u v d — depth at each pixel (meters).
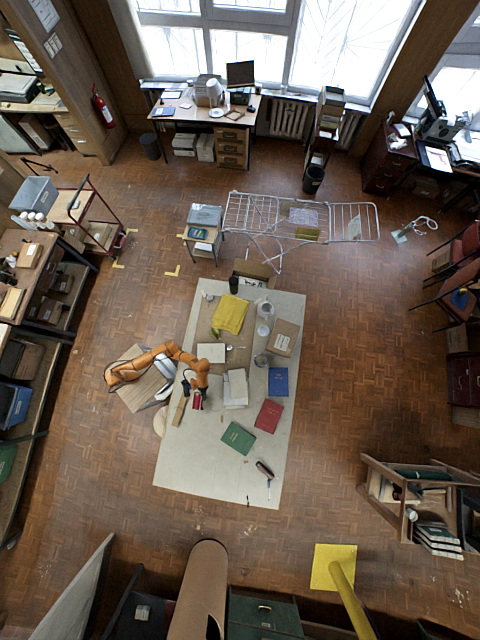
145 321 2.384
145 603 1.460
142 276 2.531
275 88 2.474
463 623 1.608
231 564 1.744
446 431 2.043
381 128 2.430
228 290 1.664
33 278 1.661
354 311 2.413
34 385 1.977
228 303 1.626
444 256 2.386
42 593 1.658
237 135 2.449
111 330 2.357
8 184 1.746
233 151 2.676
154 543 1.791
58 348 2.093
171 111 2.328
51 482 1.920
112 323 2.378
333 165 3.033
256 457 1.355
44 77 2.535
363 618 1.266
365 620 1.258
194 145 2.950
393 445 2.025
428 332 2.343
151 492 1.924
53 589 1.665
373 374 2.224
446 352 2.277
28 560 1.723
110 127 2.687
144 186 2.914
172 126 3.239
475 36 1.760
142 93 2.647
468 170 2.142
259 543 1.798
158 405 2.149
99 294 2.473
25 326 2.222
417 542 1.170
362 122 2.631
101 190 2.913
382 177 2.582
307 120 2.826
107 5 1.892
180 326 2.369
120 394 1.522
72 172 3.039
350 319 2.387
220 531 1.831
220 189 2.883
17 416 1.794
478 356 1.856
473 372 1.891
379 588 1.664
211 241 2.057
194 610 1.140
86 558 1.736
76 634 1.387
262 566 1.738
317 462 2.000
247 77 2.141
